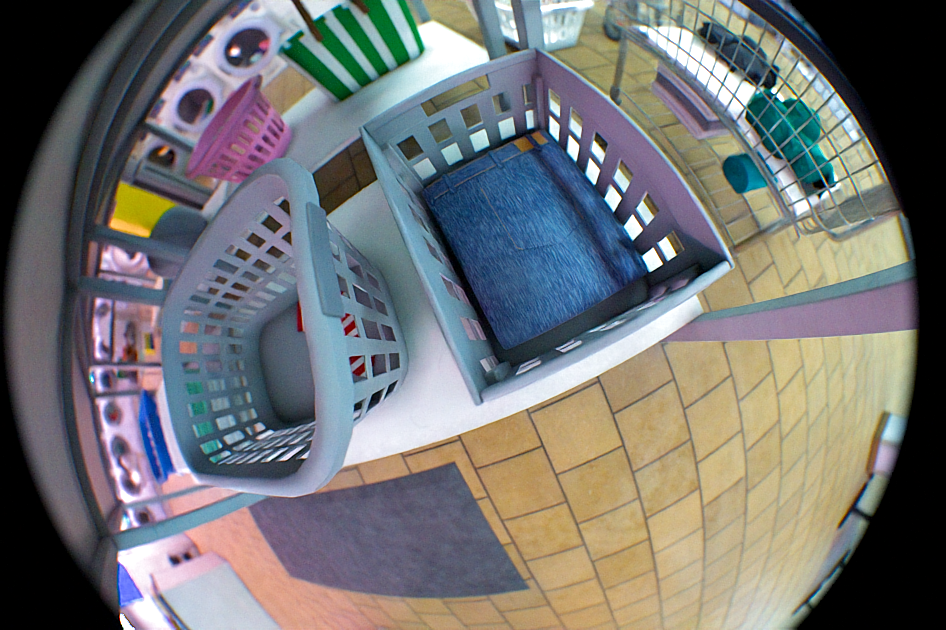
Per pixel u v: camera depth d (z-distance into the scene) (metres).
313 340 0.192
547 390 0.414
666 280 0.291
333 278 0.218
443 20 0.913
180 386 0.369
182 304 0.383
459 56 0.532
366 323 0.507
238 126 0.449
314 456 0.185
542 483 0.622
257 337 0.604
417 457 0.722
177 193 0.812
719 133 0.351
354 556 0.747
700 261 0.215
